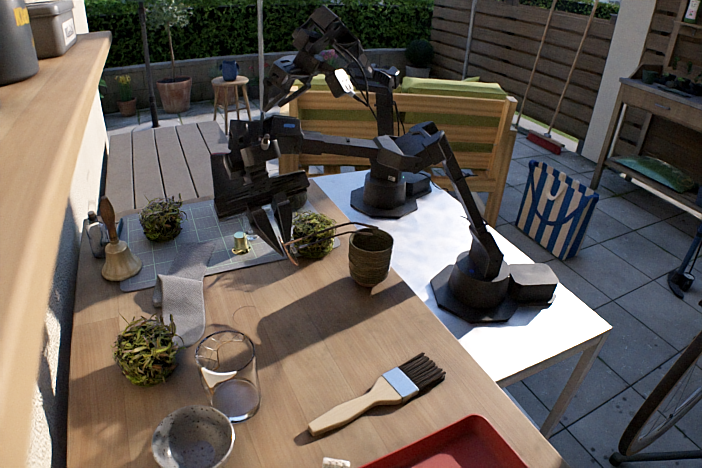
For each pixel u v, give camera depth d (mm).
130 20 4066
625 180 3308
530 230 2465
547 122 4163
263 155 587
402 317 746
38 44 428
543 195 2335
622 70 3156
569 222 2189
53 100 283
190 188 1483
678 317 1889
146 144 1833
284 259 874
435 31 5274
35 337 112
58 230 164
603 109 3408
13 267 119
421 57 5071
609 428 1382
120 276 782
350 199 1349
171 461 482
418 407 588
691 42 2625
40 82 335
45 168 182
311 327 717
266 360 651
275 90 4716
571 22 3498
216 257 864
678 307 1953
